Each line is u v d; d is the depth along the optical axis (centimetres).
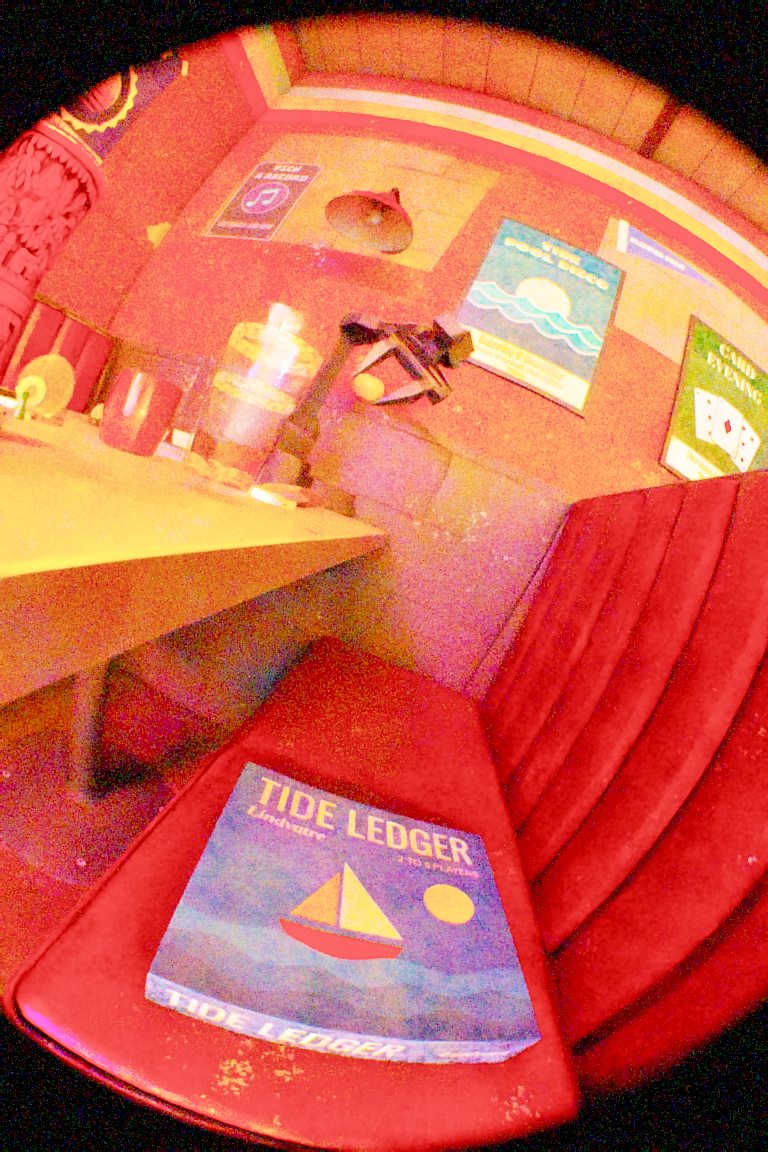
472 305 105.3
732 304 94.5
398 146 99.0
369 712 79.7
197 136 85.0
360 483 115.9
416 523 115.8
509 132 93.4
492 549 114.7
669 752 35.4
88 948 16.7
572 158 92.7
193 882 23.0
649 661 47.1
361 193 72.0
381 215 82.2
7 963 27.7
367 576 118.5
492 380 109.3
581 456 109.4
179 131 77.2
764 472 33.2
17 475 11.8
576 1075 15.8
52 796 62.3
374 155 100.5
